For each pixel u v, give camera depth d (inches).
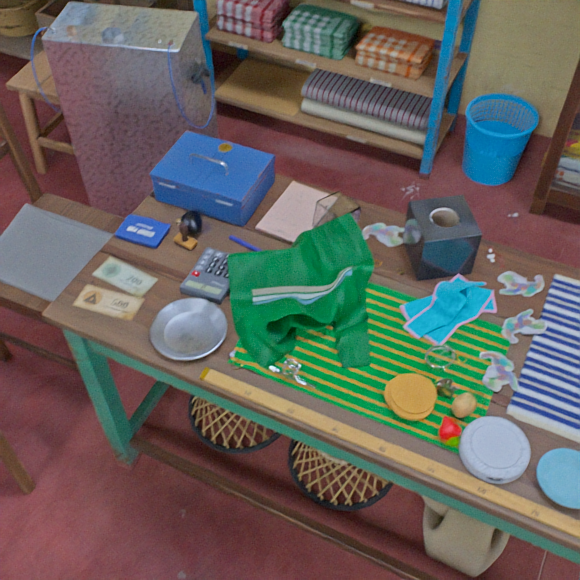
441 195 116.51
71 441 89.33
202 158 70.28
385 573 77.99
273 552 79.77
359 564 78.68
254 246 69.04
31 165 124.00
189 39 90.34
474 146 121.89
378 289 64.97
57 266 84.21
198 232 69.29
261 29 115.80
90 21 91.43
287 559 79.23
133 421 84.46
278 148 125.29
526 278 65.55
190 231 69.37
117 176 104.74
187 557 79.65
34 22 135.29
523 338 61.24
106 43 87.98
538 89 114.25
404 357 60.11
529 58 111.36
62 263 84.50
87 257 85.03
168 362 60.55
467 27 110.58
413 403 55.96
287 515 76.80
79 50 89.34
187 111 93.65
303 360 60.17
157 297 65.20
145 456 87.75
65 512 83.38
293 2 123.74
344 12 120.56
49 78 109.86
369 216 71.28
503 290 64.67
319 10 114.57
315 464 81.61
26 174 89.64
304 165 122.18
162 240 69.74
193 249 68.99
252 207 71.08
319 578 77.82
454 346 60.70
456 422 56.03
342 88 118.41
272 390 58.50
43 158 120.64
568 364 59.24
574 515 51.13
